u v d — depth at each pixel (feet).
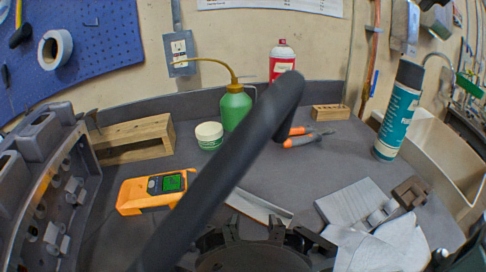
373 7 1.346
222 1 1.235
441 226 0.608
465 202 0.751
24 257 0.278
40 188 0.460
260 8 1.331
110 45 1.174
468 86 1.306
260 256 0.250
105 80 1.407
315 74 1.820
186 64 1.381
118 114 1.544
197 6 1.224
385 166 1.112
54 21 0.786
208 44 1.464
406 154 1.661
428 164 1.316
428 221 0.677
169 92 1.656
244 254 0.259
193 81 1.645
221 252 0.286
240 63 1.628
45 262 0.416
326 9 1.370
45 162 0.560
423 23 1.265
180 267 0.401
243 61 1.621
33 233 0.384
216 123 1.396
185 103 1.649
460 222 2.487
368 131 1.493
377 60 1.797
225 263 0.242
